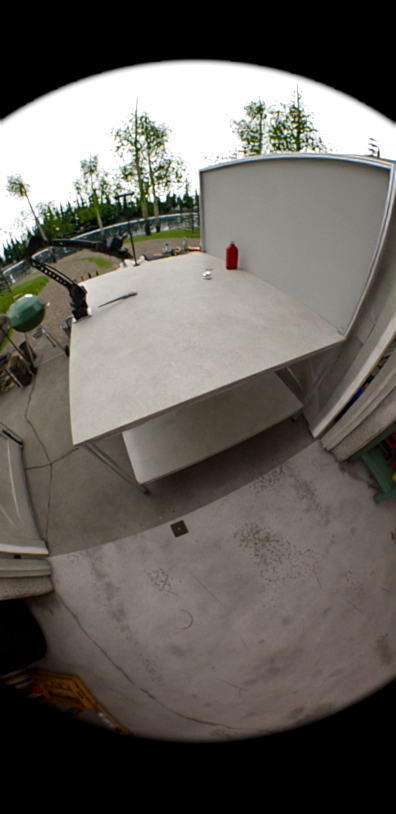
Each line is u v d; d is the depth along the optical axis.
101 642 0.581
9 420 1.629
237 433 1.239
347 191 0.389
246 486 1.254
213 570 0.944
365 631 0.431
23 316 1.458
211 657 0.556
